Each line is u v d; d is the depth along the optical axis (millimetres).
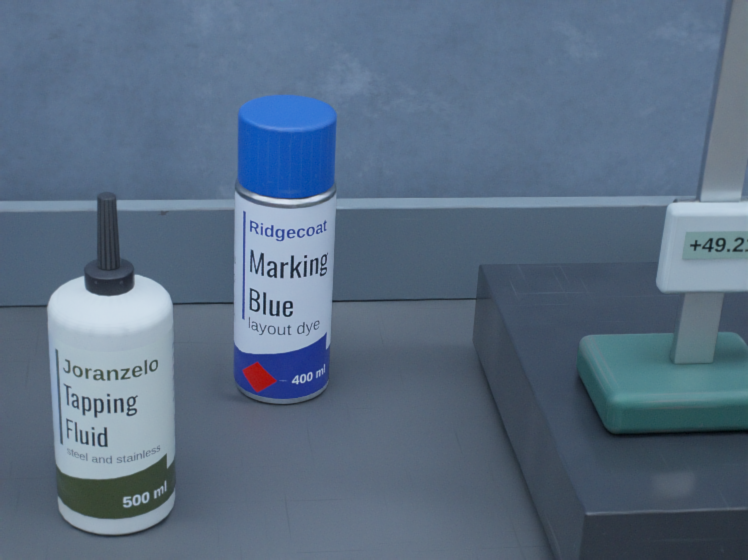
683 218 834
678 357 892
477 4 1137
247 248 982
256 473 953
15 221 1101
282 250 973
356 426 1008
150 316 836
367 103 1162
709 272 852
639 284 1050
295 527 905
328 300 1013
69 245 1115
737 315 1015
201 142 1159
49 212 1101
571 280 1050
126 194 1170
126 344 830
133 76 1128
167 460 887
